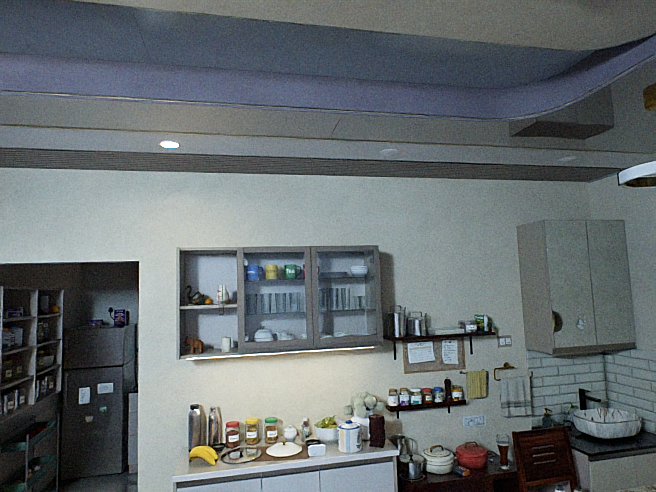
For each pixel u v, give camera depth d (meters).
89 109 1.947
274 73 2.031
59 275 4.546
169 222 2.943
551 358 3.455
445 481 2.775
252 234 3.054
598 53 1.923
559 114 2.191
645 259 3.198
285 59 1.923
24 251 2.738
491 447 3.278
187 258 2.936
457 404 3.150
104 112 1.984
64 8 1.537
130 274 5.311
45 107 1.912
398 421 3.144
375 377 3.140
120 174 2.906
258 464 2.489
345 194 3.230
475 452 2.963
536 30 1.602
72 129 2.185
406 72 2.076
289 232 3.112
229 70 1.986
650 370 3.168
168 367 2.851
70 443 4.448
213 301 2.944
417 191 3.358
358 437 2.643
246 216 3.057
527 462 2.794
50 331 4.012
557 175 3.436
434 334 3.095
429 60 1.974
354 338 2.818
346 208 3.221
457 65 2.027
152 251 2.901
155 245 2.909
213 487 2.417
